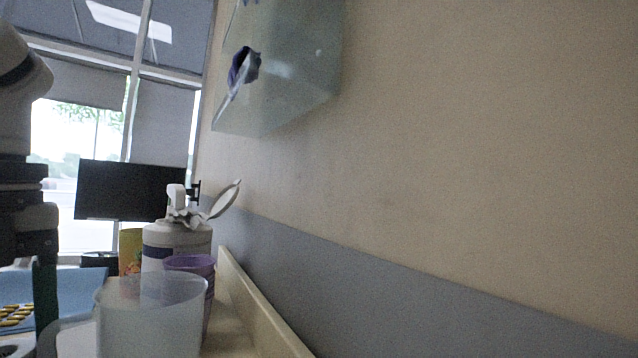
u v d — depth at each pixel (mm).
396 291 151
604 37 79
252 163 481
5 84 146
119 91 2074
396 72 170
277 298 314
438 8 142
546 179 92
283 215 324
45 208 167
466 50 125
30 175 156
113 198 1199
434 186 138
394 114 170
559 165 89
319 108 265
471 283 114
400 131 164
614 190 75
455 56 131
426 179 143
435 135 140
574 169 85
